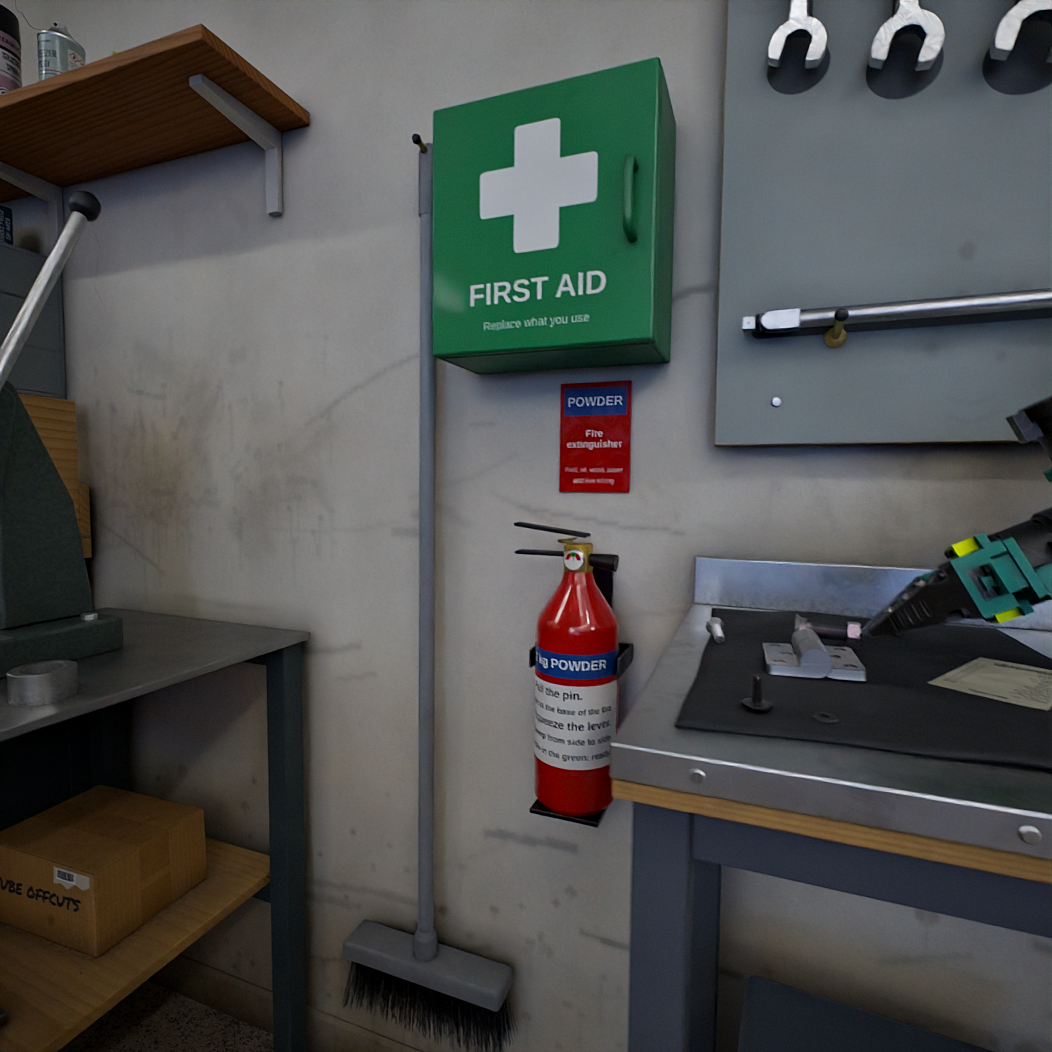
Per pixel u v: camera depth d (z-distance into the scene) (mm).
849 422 681
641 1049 372
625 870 841
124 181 1114
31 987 764
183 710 1136
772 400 707
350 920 1021
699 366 768
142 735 1181
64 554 847
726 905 794
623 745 345
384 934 947
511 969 885
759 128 698
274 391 1016
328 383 975
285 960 991
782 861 341
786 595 721
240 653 867
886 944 728
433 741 890
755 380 714
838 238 675
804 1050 587
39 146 1028
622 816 838
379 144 917
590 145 672
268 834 1076
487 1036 866
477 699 910
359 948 921
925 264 647
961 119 629
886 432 669
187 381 1085
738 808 326
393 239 918
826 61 670
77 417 1197
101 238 1144
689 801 335
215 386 1062
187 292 1074
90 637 835
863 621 656
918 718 381
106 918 822
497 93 845
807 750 340
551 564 855
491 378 872
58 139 1006
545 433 847
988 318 630
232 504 1063
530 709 879
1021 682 454
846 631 544
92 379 1175
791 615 679
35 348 1149
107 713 1131
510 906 909
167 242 1084
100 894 814
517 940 908
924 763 325
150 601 1151
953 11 627
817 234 682
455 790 932
